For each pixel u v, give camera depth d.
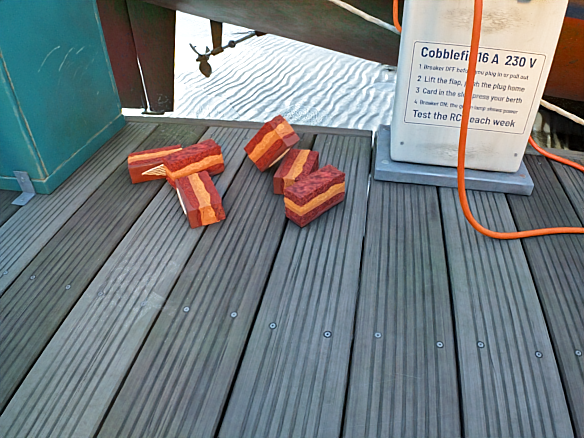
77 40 0.866
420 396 0.494
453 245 0.713
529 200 0.816
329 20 1.685
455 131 0.803
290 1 1.613
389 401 0.491
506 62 0.698
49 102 0.811
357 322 0.591
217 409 0.485
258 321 0.592
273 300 0.623
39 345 0.550
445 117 0.788
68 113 0.876
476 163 0.837
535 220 0.764
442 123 0.797
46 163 0.827
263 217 0.783
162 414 0.478
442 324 0.582
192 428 0.465
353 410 0.483
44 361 0.530
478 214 0.781
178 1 1.913
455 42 0.696
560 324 0.569
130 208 0.810
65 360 0.533
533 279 0.654
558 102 3.184
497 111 0.759
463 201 0.660
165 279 0.658
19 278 0.654
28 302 0.613
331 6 1.566
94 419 0.467
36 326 0.576
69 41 0.840
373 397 0.496
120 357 0.541
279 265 0.682
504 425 0.455
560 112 0.912
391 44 1.761
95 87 0.958
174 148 0.916
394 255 0.697
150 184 0.877
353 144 1.004
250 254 0.704
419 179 0.854
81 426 0.459
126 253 0.707
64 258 0.695
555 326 0.567
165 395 0.498
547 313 0.589
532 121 0.757
